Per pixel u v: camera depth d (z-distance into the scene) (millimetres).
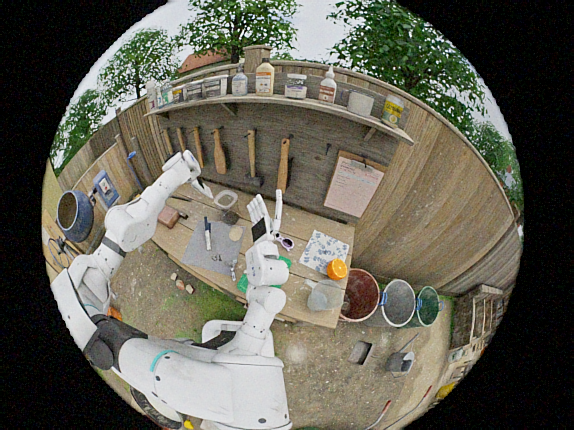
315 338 1145
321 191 814
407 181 655
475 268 659
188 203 936
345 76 432
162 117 744
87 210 663
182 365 92
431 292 964
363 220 980
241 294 626
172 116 724
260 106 579
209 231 798
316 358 1007
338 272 641
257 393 94
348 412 483
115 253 223
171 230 794
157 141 1097
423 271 1085
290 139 662
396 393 487
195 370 96
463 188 449
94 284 133
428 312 912
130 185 1815
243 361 130
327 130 570
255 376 116
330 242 822
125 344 69
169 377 65
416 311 847
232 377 109
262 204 536
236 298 1078
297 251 781
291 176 814
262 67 374
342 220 928
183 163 456
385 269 1276
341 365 934
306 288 663
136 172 1810
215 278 658
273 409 76
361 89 388
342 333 1164
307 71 474
